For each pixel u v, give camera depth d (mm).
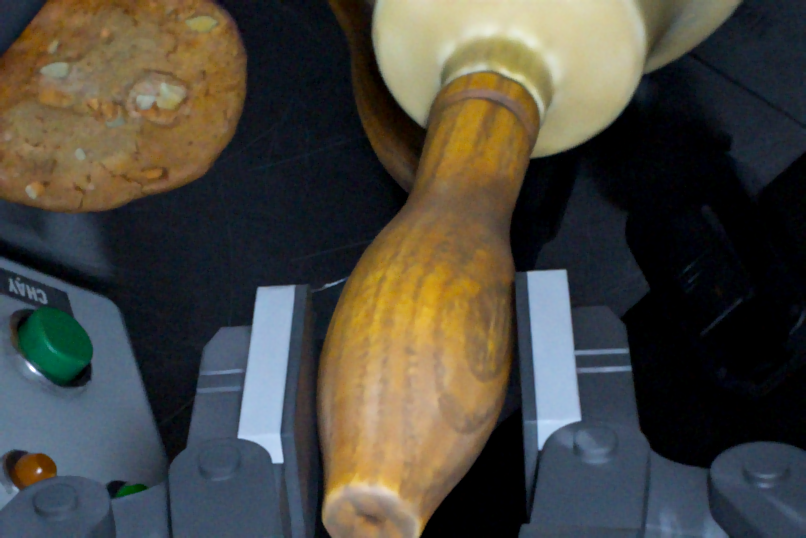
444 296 273
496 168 303
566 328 258
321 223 673
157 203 645
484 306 276
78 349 609
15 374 600
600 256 726
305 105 630
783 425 977
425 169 304
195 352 704
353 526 262
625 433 237
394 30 333
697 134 691
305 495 256
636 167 695
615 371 257
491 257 283
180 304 683
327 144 646
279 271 685
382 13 333
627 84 332
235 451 239
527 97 315
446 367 266
